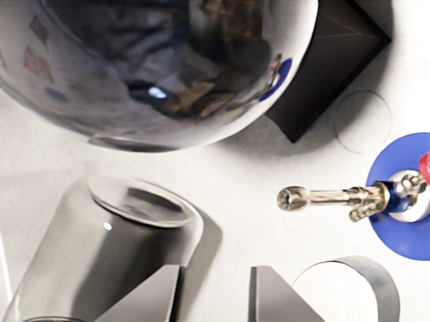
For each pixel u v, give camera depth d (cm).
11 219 74.6
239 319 65.6
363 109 64.5
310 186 65.1
